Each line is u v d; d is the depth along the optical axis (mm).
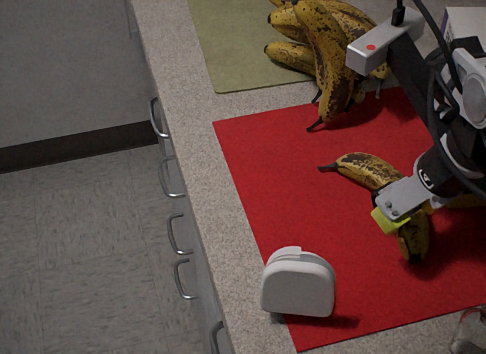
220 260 717
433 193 654
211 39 1016
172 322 1703
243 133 860
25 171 2110
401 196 645
